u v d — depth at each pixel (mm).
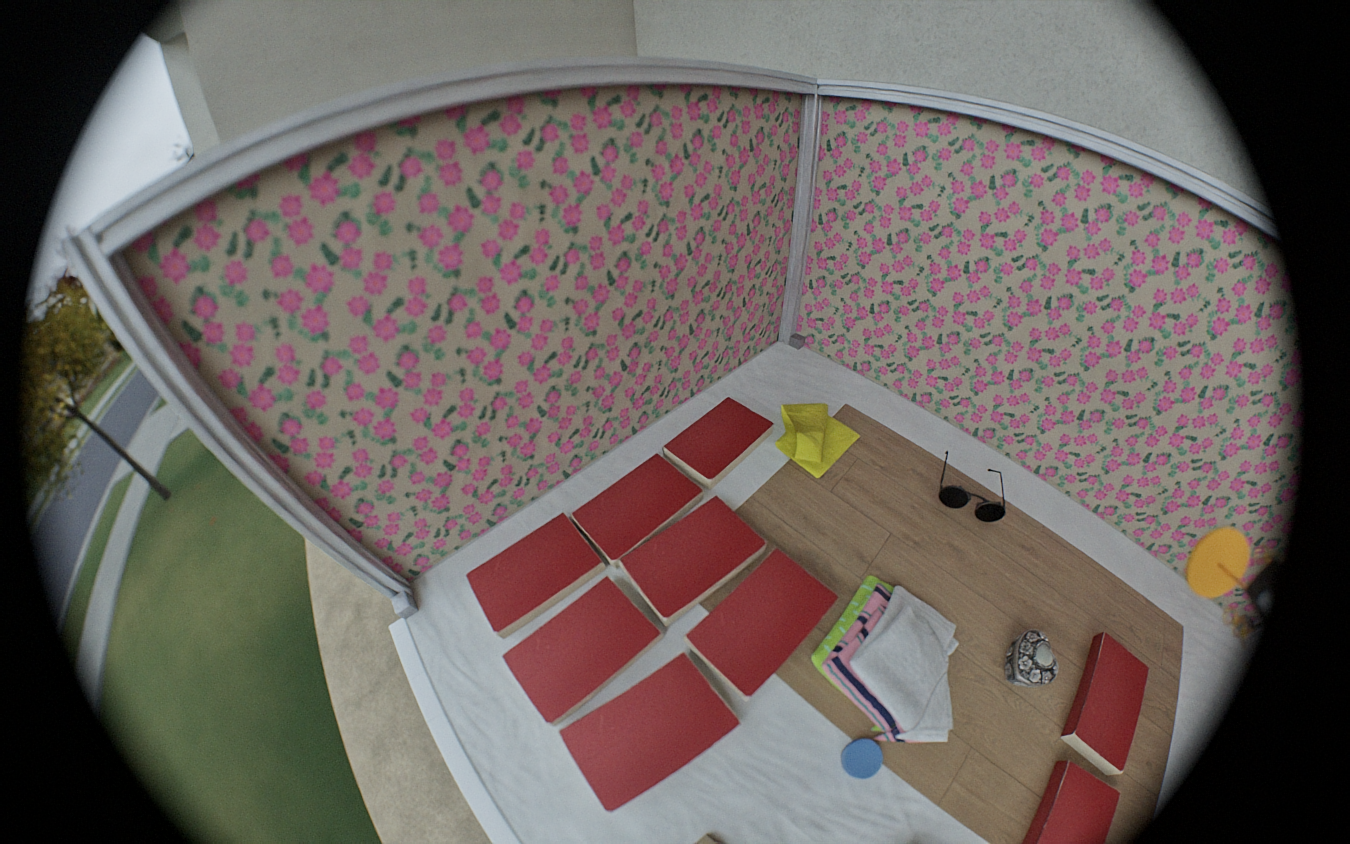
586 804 294
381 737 835
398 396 376
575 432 601
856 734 326
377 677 987
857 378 791
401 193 280
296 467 318
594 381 575
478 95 254
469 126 286
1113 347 361
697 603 469
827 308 786
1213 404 242
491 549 546
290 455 308
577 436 609
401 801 693
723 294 678
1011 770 242
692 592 459
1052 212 360
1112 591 355
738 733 348
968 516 515
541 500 612
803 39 587
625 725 345
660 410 727
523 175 349
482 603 456
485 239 360
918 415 694
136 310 139
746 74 420
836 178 610
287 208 216
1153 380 320
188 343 195
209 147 1228
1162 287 268
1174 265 242
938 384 658
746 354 840
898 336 683
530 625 458
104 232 100
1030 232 401
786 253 749
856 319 742
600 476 644
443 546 521
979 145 394
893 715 313
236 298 216
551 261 427
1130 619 313
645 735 336
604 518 552
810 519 552
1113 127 279
